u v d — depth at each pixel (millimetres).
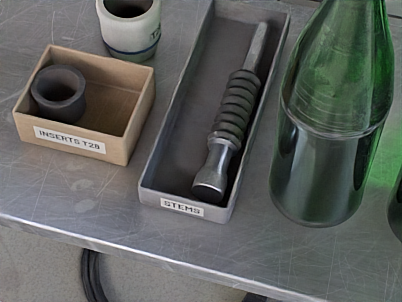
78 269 1120
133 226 748
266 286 716
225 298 1097
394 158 791
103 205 760
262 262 728
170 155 789
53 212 756
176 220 752
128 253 741
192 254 732
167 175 776
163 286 1106
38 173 780
